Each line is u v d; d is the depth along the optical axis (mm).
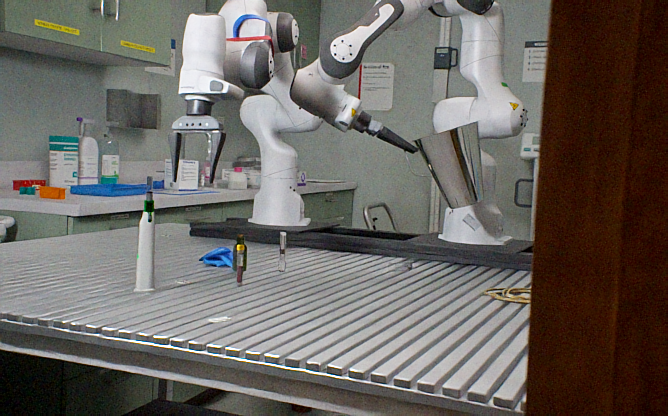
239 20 1790
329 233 2358
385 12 1844
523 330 1259
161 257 1866
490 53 1993
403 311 1357
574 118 418
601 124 411
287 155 2268
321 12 4673
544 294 430
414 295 1511
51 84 3063
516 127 1972
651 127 404
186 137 3971
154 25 3105
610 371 413
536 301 432
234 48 1633
